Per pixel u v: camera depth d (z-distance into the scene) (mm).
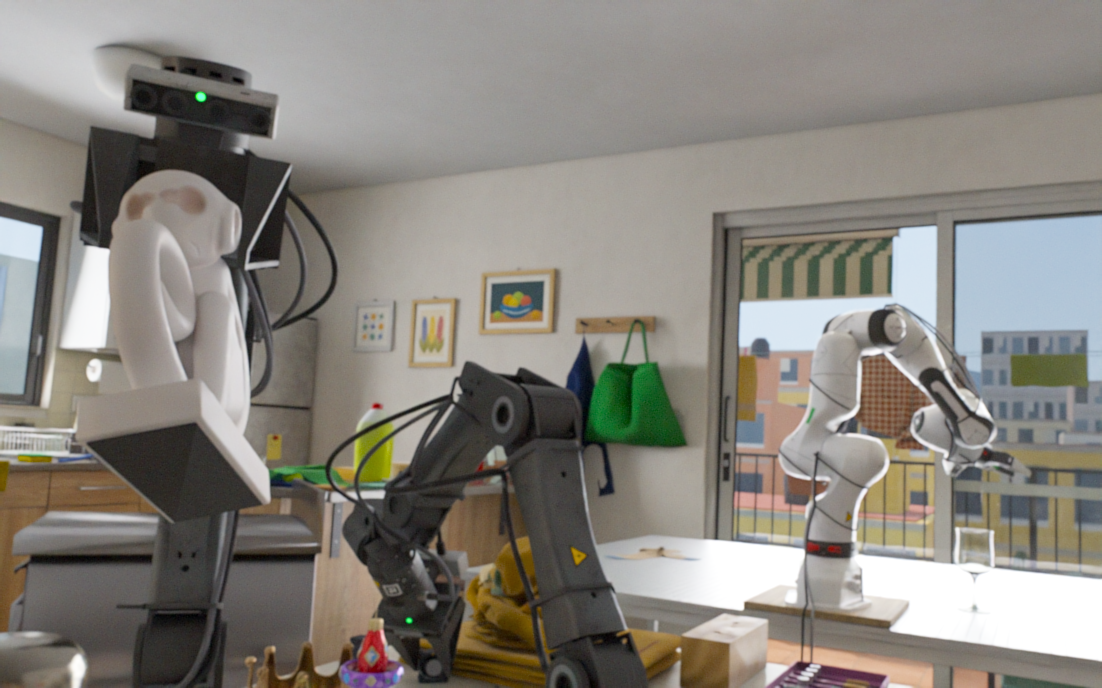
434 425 923
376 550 1052
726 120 3406
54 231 4039
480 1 2572
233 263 566
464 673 1168
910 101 3139
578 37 2770
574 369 3759
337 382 4495
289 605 1915
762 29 2658
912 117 3282
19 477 3285
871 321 2011
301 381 4469
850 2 2474
